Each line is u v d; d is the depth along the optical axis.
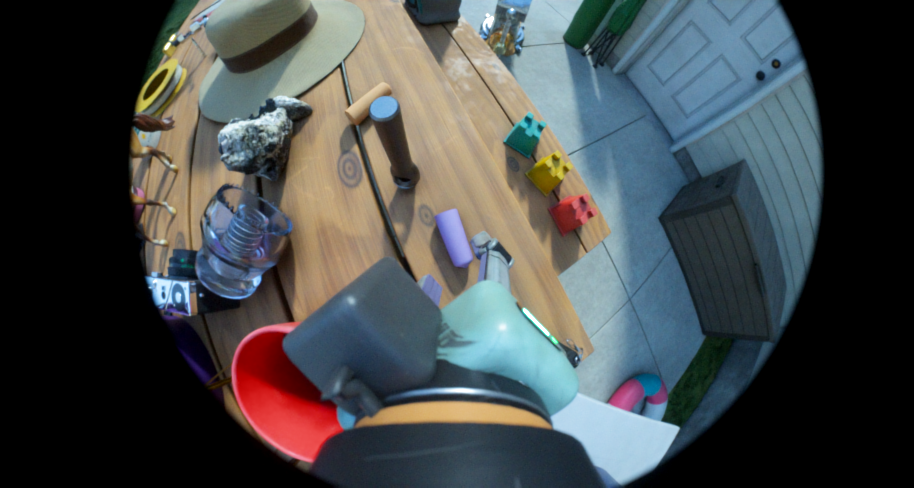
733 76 0.863
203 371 0.076
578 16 1.458
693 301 0.977
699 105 1.187
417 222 0.219
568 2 2.165
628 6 1.133
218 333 0.115
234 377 0.058
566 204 0.523
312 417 0.084
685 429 0.544
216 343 0.108
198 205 0.159
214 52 0.246
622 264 1.010
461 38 0.791
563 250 0.542
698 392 0.703
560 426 0.135
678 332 0.887
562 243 0.549
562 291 0.216
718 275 0.800
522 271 0.218
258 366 0.080
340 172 0.222
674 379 0.751
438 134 0.262
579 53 1.675
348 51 0.287
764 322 0.477
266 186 0.195
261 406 0.062
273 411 0.066
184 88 0.204
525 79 1.382
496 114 0.668
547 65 1.496
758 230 0.618
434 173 0.242
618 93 1.569
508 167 0.605
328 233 0.195
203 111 0.191
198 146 0.183
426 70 0.299
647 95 1.586
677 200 1.184
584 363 0.777
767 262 0.558
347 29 0.308
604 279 0.962
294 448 0.050
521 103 0.706
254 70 0.220
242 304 0.140
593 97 1.464
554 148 0.661
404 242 0.209
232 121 0.151
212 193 0.171
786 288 0.585
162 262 0.111
